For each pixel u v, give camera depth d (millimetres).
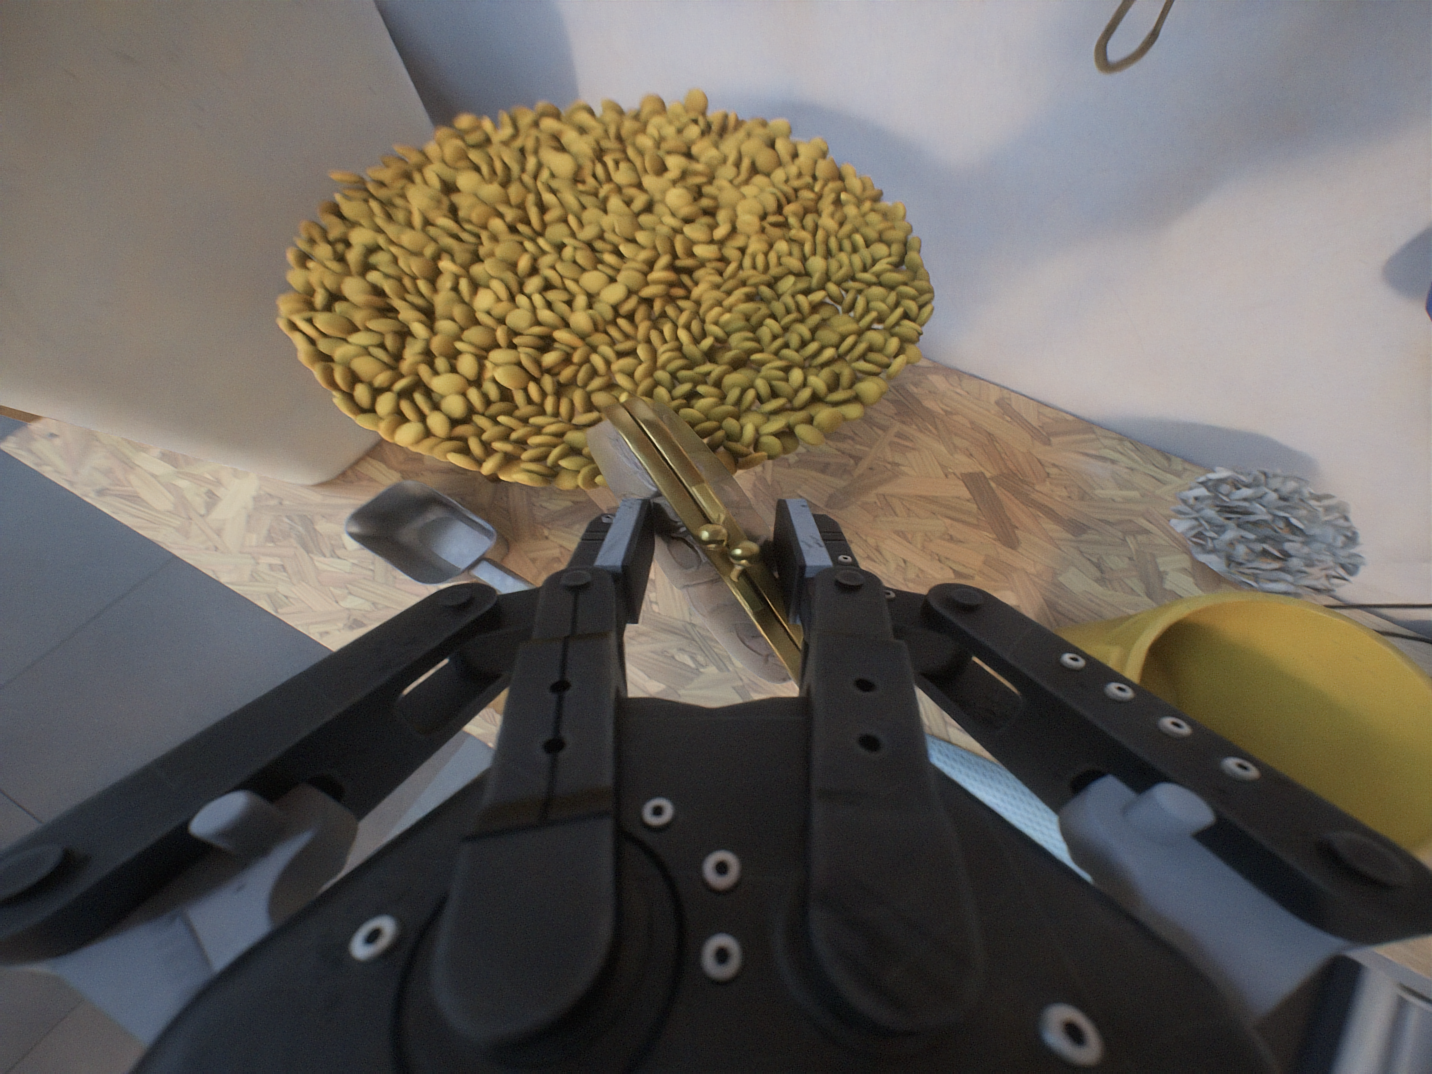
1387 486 391
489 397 180
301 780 57
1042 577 416
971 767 349
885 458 456
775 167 227
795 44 306
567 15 356
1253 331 333
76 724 861
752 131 236
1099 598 410
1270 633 304
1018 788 346
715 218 220
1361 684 280
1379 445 364
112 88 202
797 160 227
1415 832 236
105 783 829
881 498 441
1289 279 296
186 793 50
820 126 344
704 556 118
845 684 59
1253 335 335
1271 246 286
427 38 434
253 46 226
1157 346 375
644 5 326
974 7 253
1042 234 340
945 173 333
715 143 234
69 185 210
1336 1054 697
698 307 204
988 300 408
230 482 440
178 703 876
